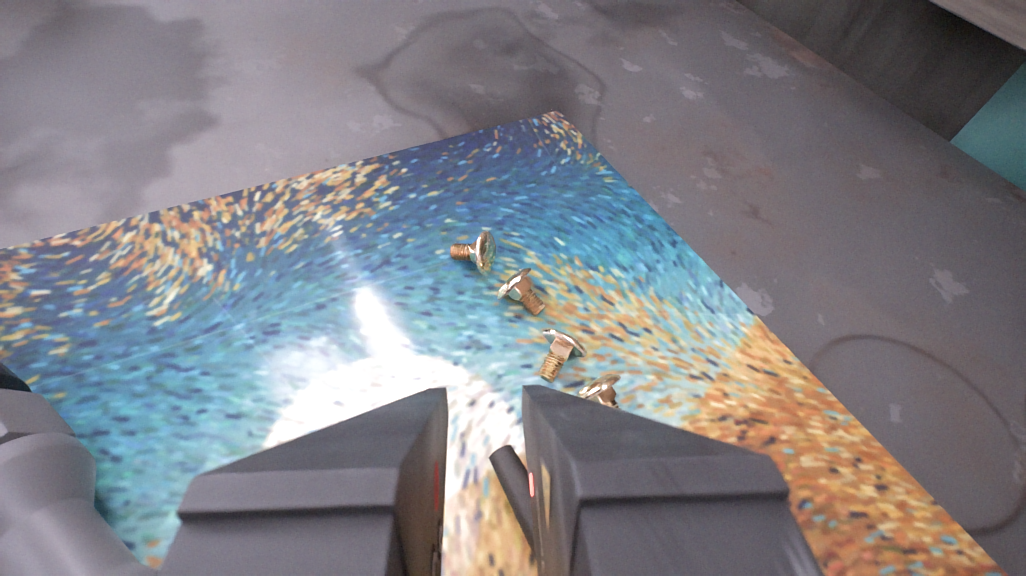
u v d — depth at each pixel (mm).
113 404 200
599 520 64
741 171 331
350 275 247
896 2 490
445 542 184
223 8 378
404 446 80
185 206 261
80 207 259
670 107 365
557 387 224
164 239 248
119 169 276
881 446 224
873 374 250
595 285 260
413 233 267
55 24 345
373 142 310
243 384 210
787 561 60
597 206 293
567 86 367
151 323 222
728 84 391
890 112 391
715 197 314
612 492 65
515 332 238
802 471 214
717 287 267
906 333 267
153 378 208
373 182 285
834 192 329
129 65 328
